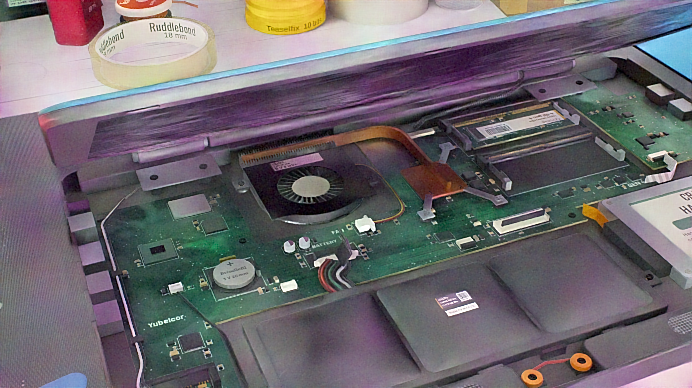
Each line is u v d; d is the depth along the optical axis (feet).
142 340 1.269
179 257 1.435
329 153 1.664
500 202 1.526
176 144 1.621
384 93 1.628
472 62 1.340
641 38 1.766
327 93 1.292
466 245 1.435
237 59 2.104
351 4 2.239
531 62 1.721
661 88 1.838
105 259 1.434
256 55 2.120
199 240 1.471
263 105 1.240
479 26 0.967
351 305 1.298
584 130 1.713
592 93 1.870
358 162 1.680
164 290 1.362
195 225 1.504
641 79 1.912
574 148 1.689
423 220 1.502
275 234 1.497
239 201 1.579
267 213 1.547
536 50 1.401
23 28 2.279
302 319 1.271
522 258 1.382
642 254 1.400
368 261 1.417
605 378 1.172
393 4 2.222
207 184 1.627
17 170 1.697
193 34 2.153
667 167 1.639
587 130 1.716
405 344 1.247
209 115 1.197
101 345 1.228
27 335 1.317
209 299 1.348
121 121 0.991
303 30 2.210
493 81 1.835
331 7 2.308
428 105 1.792
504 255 1.399
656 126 1.752
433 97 1.798
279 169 1.620
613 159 1.654
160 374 1.221
